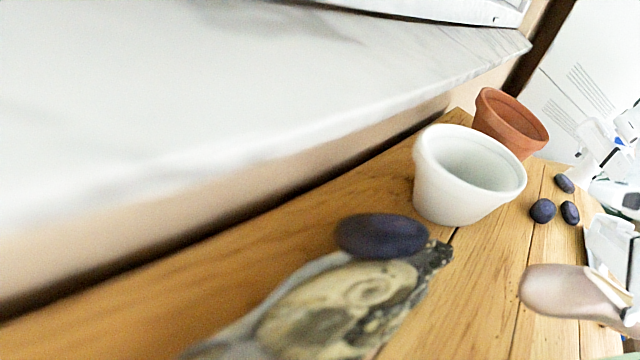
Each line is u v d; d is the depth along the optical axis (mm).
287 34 149
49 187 79
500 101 388
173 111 99
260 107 115
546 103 1044
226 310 152
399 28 238
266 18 147
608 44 909
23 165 79
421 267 213
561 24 1132
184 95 104
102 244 143
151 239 157
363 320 168
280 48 140
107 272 156
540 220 386
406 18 297
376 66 181
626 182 238
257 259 168
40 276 138
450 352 202
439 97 364
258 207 196
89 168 83
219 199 166
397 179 261
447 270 239
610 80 1013
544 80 970
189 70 110
